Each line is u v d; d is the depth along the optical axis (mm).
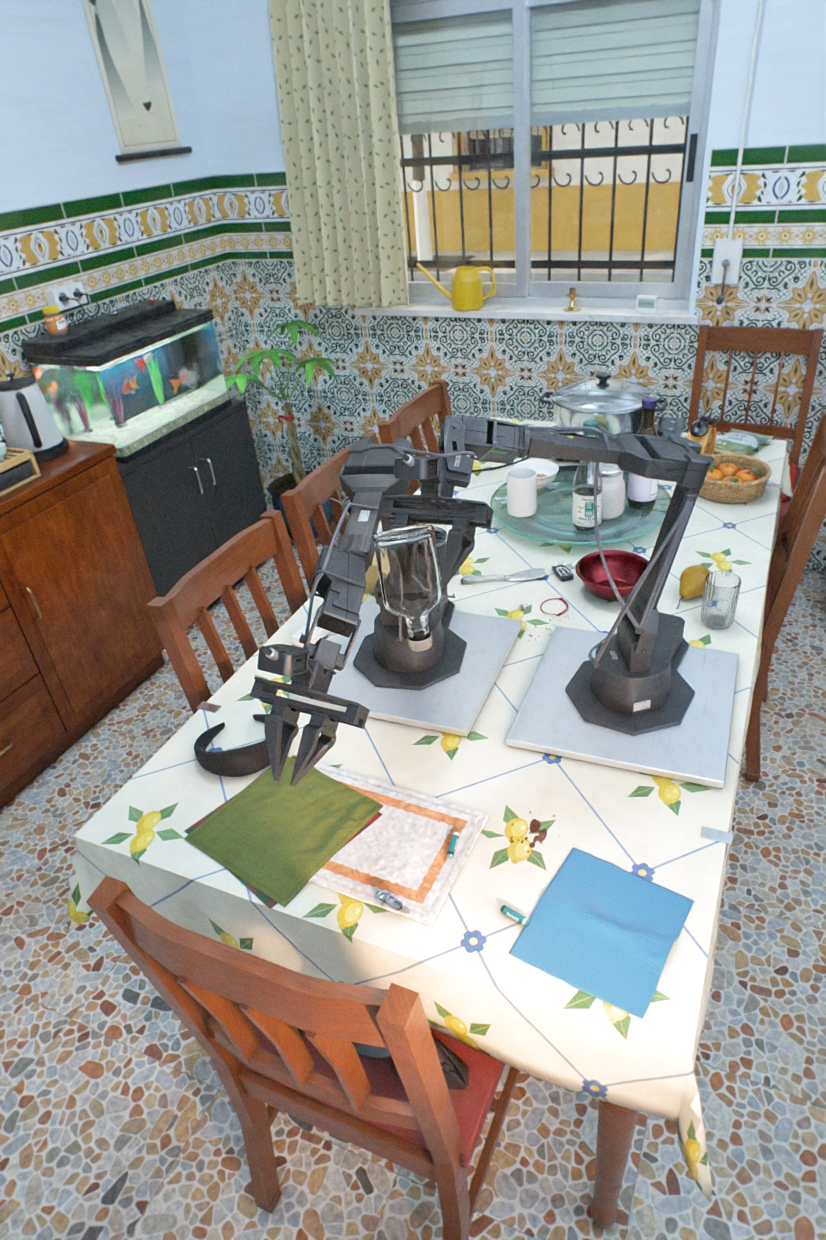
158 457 2690
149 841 1179
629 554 1688
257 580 1672
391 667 1443
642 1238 1336
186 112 3018
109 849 1172
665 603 1615
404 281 2984
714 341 2734
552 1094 1540
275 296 3381
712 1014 1649
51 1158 1509
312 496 1863
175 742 1364
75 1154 1511
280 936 1087
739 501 1951
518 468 1904
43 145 2492
